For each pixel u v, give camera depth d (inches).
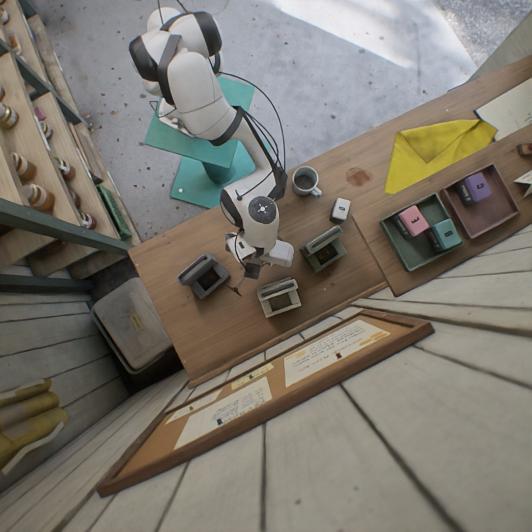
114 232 72.17
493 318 20.17
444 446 12.23
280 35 96.67
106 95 95.32
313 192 56.08
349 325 37.22
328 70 95.81
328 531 10.87
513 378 13.96
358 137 57.91
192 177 92.91
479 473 9.93
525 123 57.61
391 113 94.79
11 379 51.94
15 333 58.15
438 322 26.09
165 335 76.85
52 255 71.79
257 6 97.42
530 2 98.21
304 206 56.98
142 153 93.96
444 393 15.92
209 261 49.53
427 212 43.15
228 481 17.97
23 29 76.14
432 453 12.22
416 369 20.08
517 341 16.79
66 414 55.92
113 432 48.02
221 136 38.44
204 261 49.36
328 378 24.04
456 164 43.81
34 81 69.83
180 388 55.10
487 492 9.01
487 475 9.65
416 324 25.13
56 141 73.78
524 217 43.25
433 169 57.40
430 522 9.09
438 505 9.69
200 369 54.89
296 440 18.92
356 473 13.41
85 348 77.23
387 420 16.23
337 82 95.52
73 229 54.12
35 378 57.46
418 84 95.48
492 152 43.94
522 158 43.89
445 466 11.15
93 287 90.78
